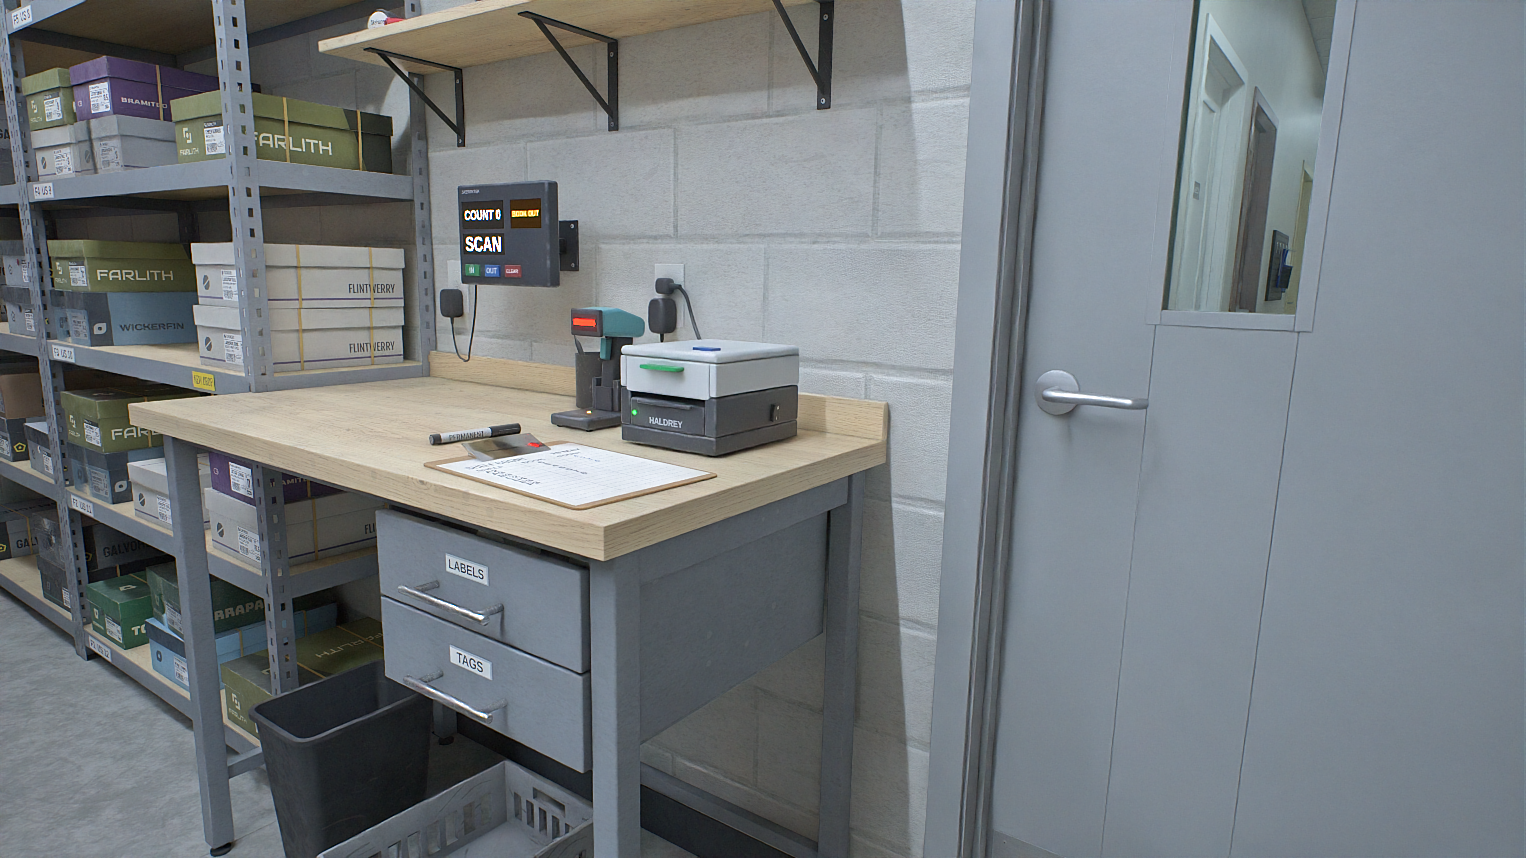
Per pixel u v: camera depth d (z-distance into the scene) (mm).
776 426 1311
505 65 1775
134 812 1858
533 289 1818
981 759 1409
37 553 3172
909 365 1341
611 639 952
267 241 2433
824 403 1412
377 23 1743
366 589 2375
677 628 1107
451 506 1024
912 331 1330
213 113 1700
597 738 988
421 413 1520
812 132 1385
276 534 1840
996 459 1307
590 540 890
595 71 1635
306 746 1561
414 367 1995
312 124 1797
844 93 1343
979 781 1417
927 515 1358
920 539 1371
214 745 1689
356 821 1683
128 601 2389
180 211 2635
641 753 1817
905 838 1463
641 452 1234
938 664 1368
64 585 2641
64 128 2163
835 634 1410
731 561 1186
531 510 939
